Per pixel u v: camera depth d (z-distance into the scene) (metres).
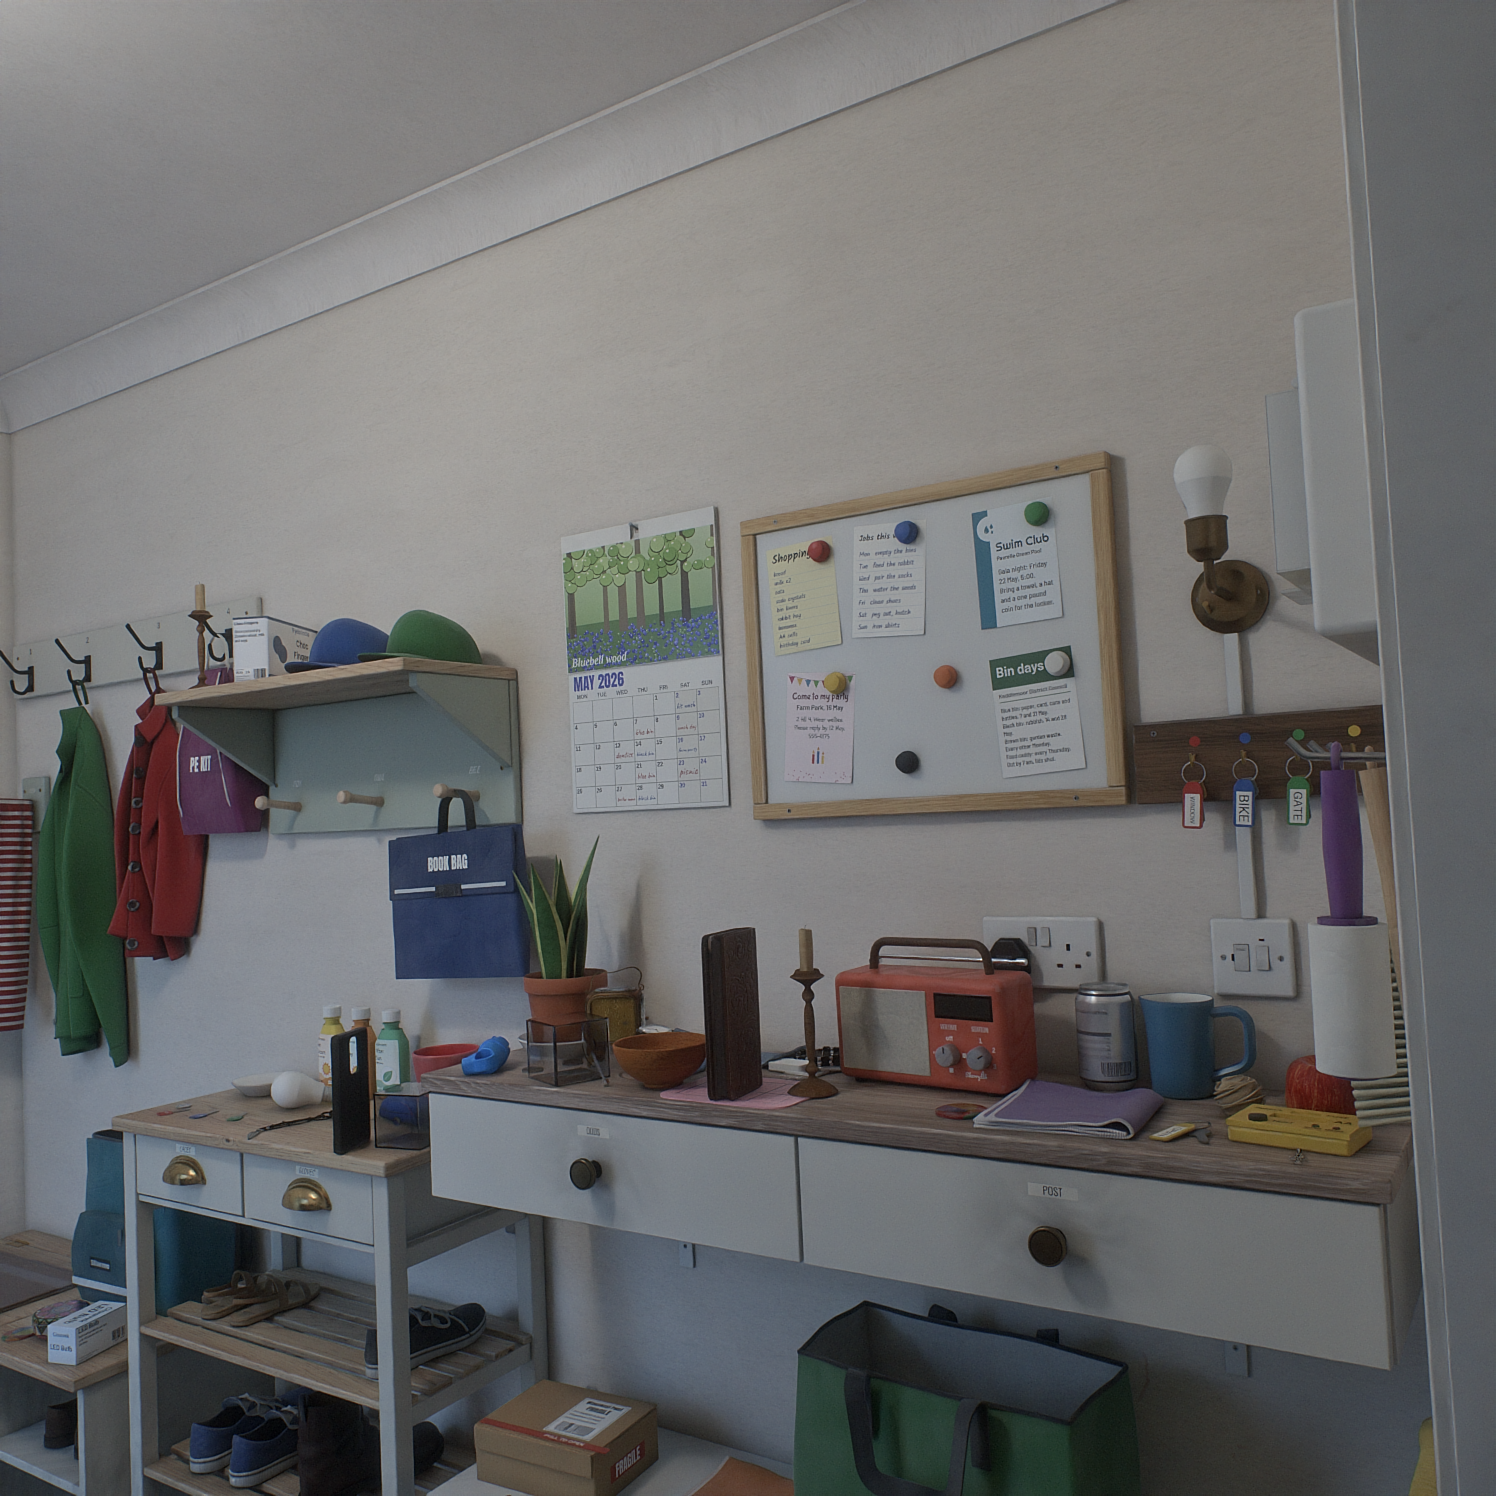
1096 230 1.525
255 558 2.410
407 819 2.144
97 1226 2.244
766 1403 1.757
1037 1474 1.286
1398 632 0.723
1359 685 1.360
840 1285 1.696
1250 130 1.429
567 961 1.809
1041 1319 1.543
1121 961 1.495
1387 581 0.730
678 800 1.848
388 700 2.174
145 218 2.101
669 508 1.871
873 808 1.655
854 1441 1.367
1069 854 1.532
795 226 1.758
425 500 2.157
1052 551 1.534
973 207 1.613
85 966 2.527
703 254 1.844
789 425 1.759
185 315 2.460
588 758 1.943
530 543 2.023
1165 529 1.475
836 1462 1.418
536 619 2.013
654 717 1.875
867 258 1.696
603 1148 1.535
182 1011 2.518
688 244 1.859
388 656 1.952
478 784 2.053
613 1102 1.522
